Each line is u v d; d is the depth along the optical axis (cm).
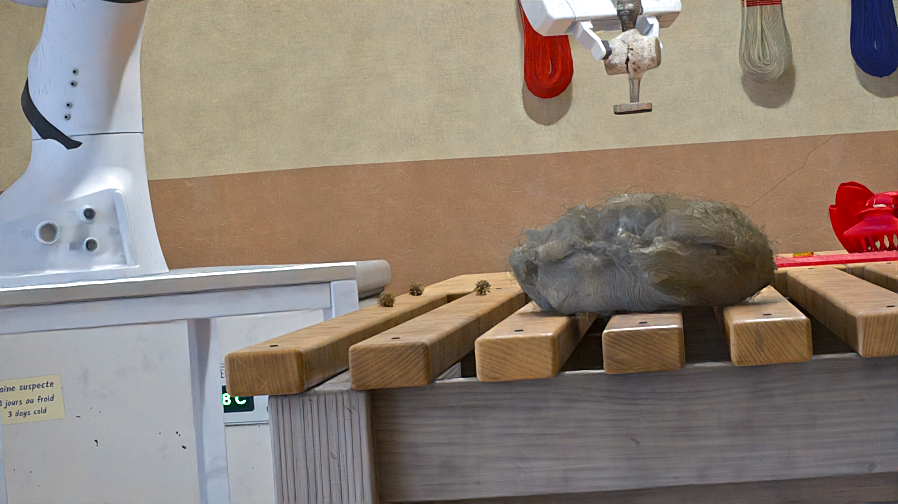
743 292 155.1
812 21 448.6
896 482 143.6
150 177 460.7
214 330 260.8
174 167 460.2
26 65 462.2
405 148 456.3
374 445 139.9
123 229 229.4
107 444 400.0
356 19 456.3
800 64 449.1
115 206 229.5
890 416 137.4
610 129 452.7
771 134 450.0
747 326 135.0
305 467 139.4
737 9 449.8
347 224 457.6
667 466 138.6
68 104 229.7
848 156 448.8
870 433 137.5
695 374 138.3
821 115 449.1
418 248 456.5
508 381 139.3
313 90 457.4
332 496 139.3
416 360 136.7
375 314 181.1
